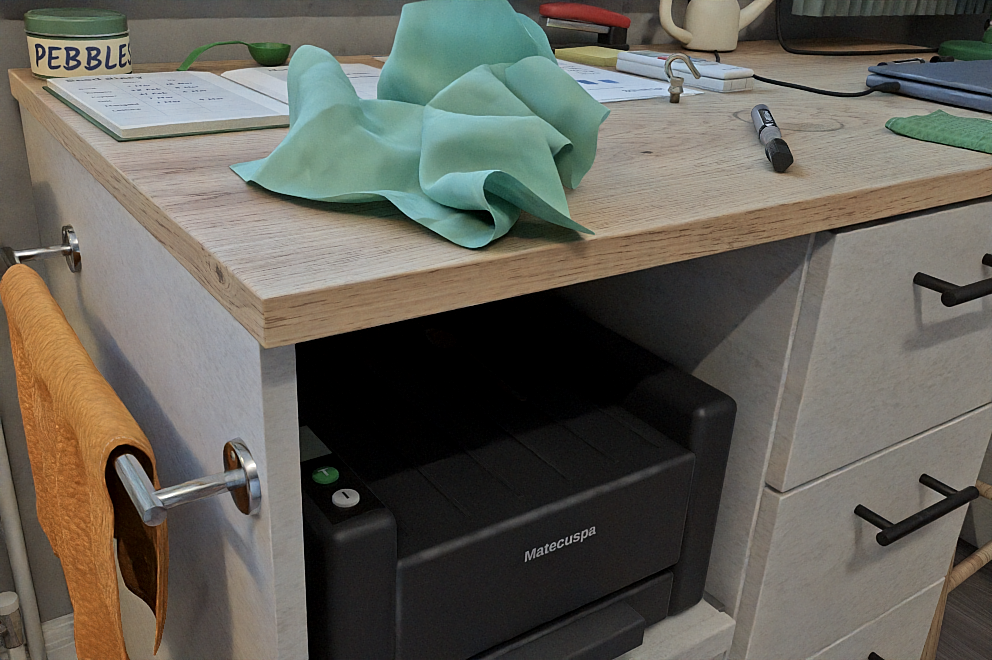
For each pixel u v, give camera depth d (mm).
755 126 756
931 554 923
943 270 723
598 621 666
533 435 690
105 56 811
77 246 755
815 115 851
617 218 523
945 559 949
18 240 935
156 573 561
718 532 770
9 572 1061
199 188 534
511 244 472
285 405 443
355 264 433
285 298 397
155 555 560
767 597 758
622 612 676
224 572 562
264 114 685
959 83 923
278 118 687
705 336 737
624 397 732
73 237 755
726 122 798
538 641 645
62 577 1101
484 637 616
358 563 526
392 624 562
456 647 604
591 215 525
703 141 722
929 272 711
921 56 1325
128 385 698
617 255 503
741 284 696
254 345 428
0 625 999
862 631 896
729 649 792
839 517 778
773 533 725
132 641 949
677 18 1326
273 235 465
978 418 865
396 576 550
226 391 481
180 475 611
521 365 796
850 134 778
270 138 656
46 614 1108
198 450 556
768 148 658
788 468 700
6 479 985
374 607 547
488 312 875
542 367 795
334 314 414
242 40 988
